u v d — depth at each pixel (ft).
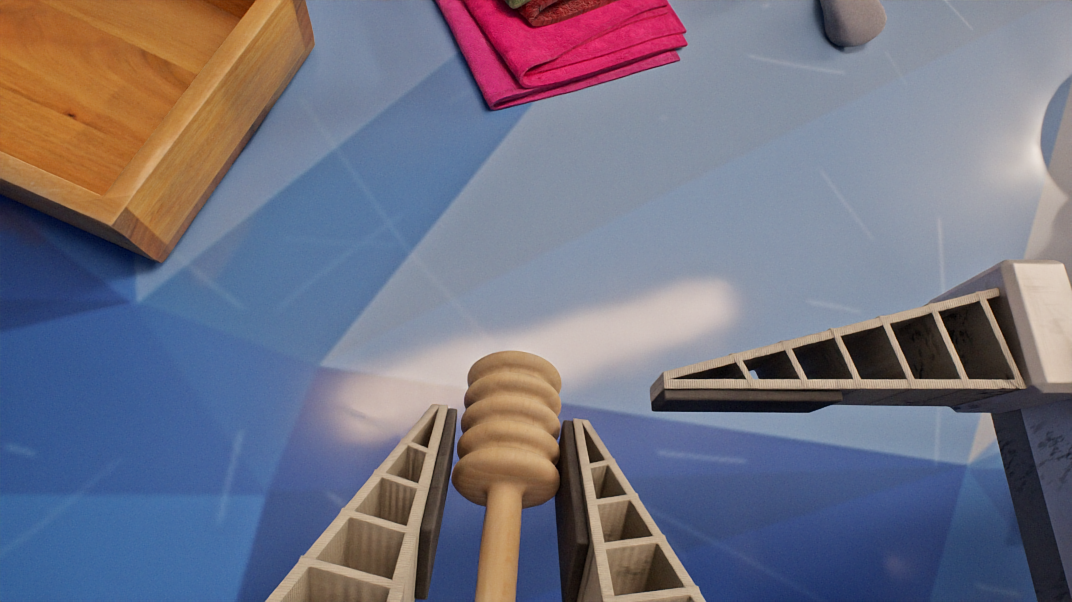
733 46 1.320
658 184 1.168
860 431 1.111
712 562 0.976
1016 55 1.538
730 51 1.314
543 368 0.379
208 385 0.881
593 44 1.180
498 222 1.065
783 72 1.332
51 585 0.771
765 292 1.152
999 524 1.121
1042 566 0.378
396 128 1.073
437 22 1.159
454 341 0.984
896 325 0.356
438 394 0.954
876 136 1.340
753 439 1.056
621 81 1.220
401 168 1.053
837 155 1.297
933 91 1.427
